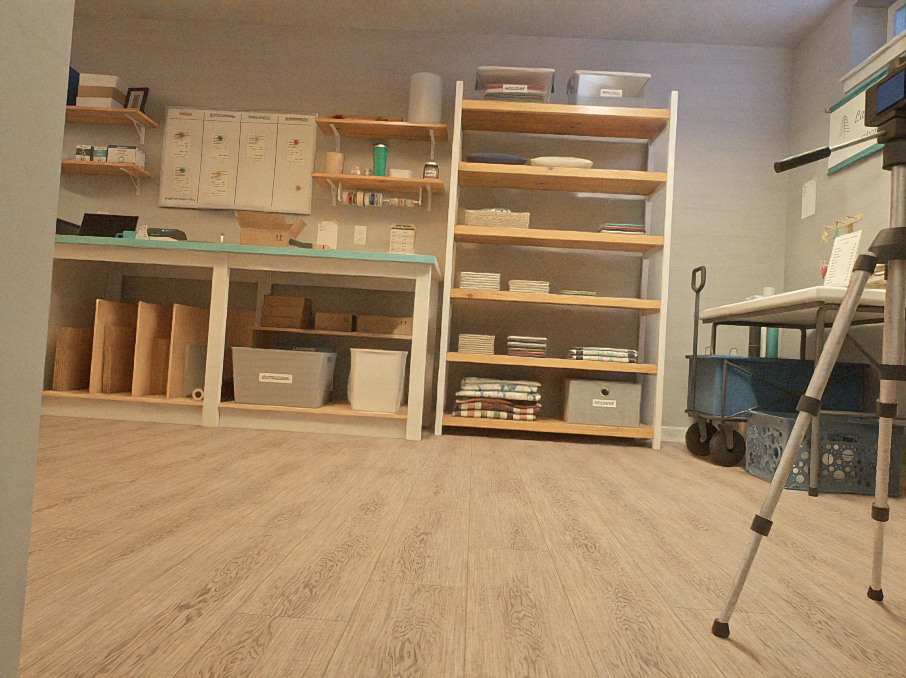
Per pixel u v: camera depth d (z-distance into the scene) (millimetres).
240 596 1034
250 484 1862
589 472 2429
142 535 1321
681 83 3762
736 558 1418
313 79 3830
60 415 3123
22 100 253
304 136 3804
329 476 2049
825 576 1328
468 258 3763
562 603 1089
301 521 1501
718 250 3720
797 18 3439
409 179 3547
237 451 2414
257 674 793
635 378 3708
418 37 3820
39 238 267
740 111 3745
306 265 3077
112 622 912
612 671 858
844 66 3202
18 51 249
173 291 3810
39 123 263
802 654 947
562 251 3747
